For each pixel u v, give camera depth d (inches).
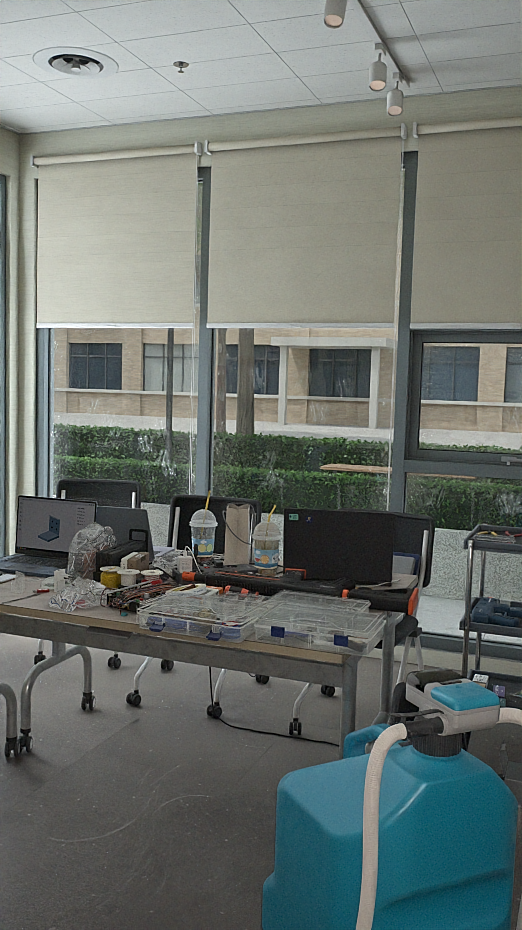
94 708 140.67
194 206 178.21
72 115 178.20
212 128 176.10
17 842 99.28
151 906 87.86
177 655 100.14
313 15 127.05
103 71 151.83
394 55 141.33
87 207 187.66
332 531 110.64
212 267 177.55
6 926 83.98
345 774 66.93
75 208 188.80
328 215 167.73
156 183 181.11
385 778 63.80
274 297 173.01
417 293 162.34
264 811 108.19
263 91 160.38
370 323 165.79
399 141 161.75
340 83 155.01
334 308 168.56
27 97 167.66
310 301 170.27
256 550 113.13
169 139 179.86
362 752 75.84
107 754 123.43
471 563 125.04
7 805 107.83
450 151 158.39
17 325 196.84
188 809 108.14
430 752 63.28
